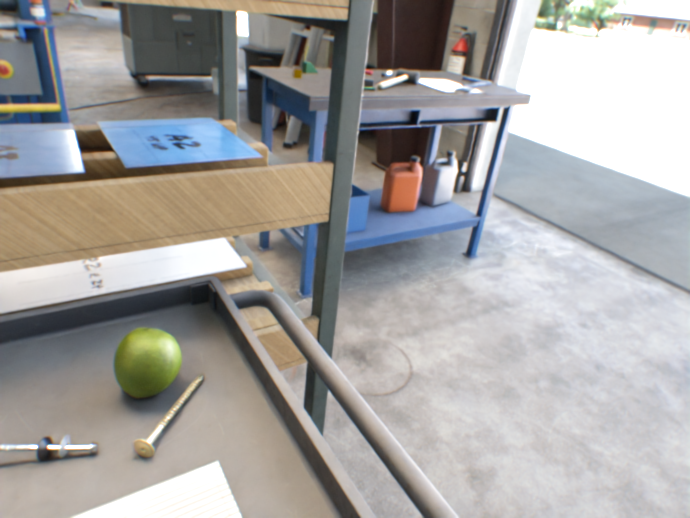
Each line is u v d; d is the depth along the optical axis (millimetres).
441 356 1952
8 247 609
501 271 2633
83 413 514
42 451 452
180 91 5708
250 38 4610
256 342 589
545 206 3586
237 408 541
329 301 949
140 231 687
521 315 2274
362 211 2260
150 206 678
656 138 6167
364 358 1893
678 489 1507
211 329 656
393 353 1937
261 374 571
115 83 5724
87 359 583
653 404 1833
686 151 5689
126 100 5042
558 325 2233
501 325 2186
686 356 2124
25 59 3107
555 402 1788
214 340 637
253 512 438
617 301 2479
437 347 2000
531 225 3241
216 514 429
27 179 813
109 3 14974
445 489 1422
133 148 914
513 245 2938
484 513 1368
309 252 2114
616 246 3083
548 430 1665
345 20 698
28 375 552
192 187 696
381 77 2282
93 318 634
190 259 1203
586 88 9798
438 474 1465
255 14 4407
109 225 661
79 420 505
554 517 1380
